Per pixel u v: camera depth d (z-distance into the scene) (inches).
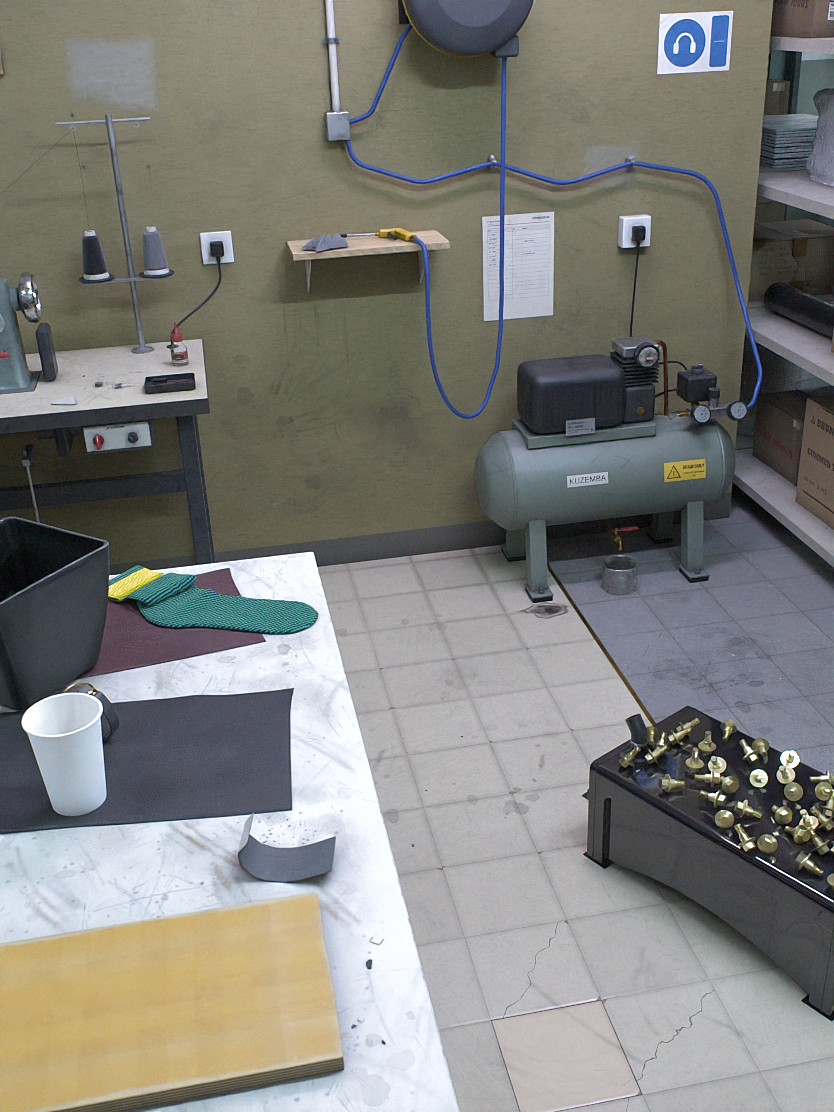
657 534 144.17
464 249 129.47
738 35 125.27
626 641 123.49
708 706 111.78
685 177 130.78
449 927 86.67
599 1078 74.14
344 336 131.07
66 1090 34.73
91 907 42.66
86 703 47.81
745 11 124.35
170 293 125.41
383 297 130.03
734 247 135.41
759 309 150.39
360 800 47.72
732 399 143.78
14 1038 36.58
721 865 81.26
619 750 90.53
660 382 140.93
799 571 136.49
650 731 91.01
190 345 124.64
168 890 43.31
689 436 130.78
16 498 127.55
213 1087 34.98
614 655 121.00
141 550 137.36
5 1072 35.41
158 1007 37.48
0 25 111.69
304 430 134.89
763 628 124.82
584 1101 72.65
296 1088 35.20
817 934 76.76
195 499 113.84
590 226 131.09
